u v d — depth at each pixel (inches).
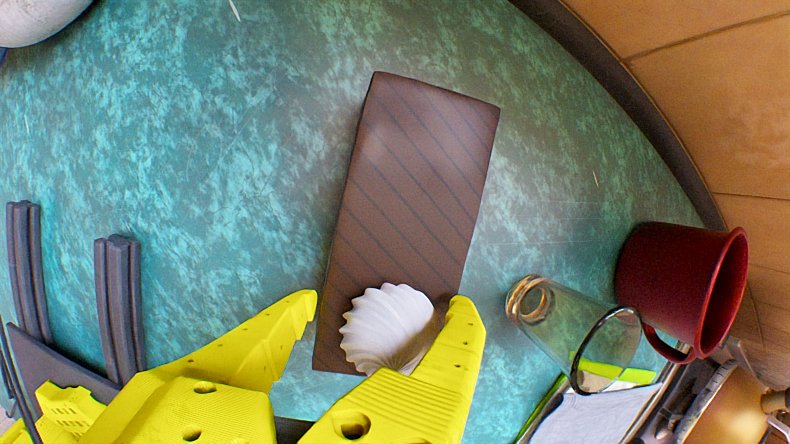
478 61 5.90
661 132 6.78
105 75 4.21
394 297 3.85
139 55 4.39
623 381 7.91
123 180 4.60
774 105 3.19
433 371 2.49
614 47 5.80
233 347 2.61
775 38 2.20
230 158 5.10
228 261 5.26
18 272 3.25
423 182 4.23
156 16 4.35
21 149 3.64
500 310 6.58
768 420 5.81
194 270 5.11
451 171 4.29
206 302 5.21
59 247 4.22
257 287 5.42
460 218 4.39
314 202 5.51
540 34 6.16
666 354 6.30
